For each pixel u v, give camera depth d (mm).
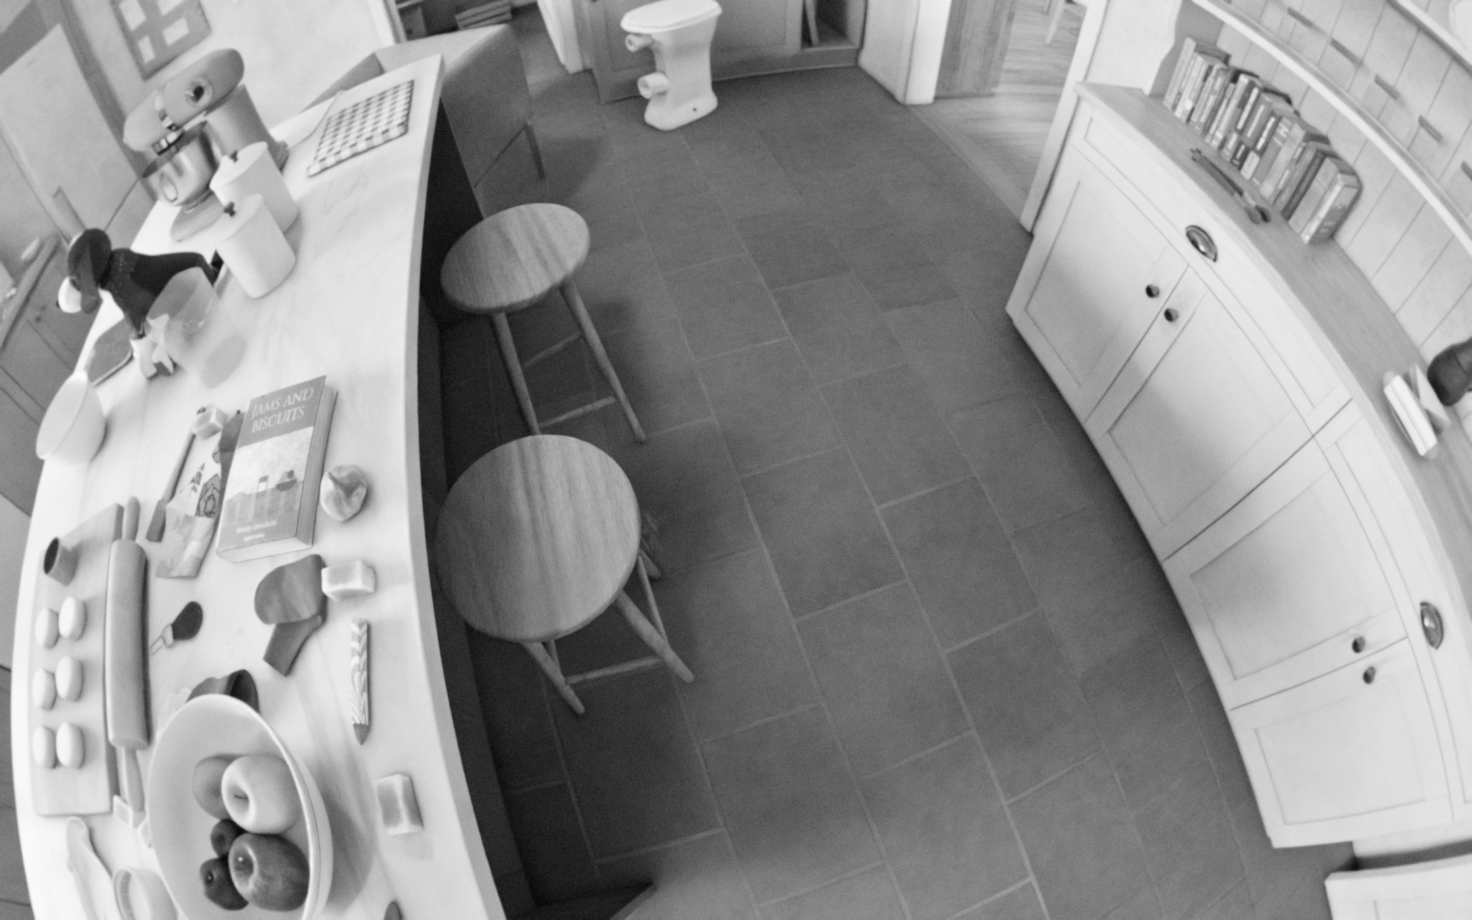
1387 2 410
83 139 1204
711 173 2253
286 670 471
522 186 2265
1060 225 1404
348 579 499
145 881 312
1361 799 721
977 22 2260
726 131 2416
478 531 846
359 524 554
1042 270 1555
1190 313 1082
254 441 566
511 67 1767
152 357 625
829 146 2354
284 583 517
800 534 1538
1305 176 790
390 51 1703
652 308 1898
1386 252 750
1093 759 1245
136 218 1756
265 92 2040
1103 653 1369
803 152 2328
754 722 1324
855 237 2059
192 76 636
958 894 1118
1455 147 441
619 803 1234
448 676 1205
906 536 1532
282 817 361
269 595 510
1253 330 922
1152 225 1097
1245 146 912
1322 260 838
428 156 930
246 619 500
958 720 1313
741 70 2667
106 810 347
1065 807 1195
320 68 2115
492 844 1060
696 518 1560
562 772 1264
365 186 855
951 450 1649
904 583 1474
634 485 1605
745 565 1501
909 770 1264
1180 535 1300
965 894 1116
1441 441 629
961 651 1391
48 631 421
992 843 1170
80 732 382
